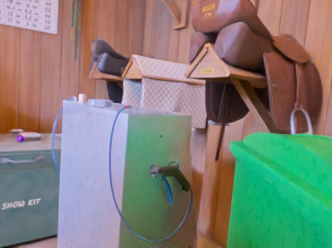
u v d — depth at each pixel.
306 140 0.480
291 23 1.252
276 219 0.470
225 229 1.589
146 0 2.383
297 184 0.391
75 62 2.118
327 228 0.307
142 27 2.407
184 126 0.778
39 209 1.454
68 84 2.111
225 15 0.871
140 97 1.619
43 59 1.985
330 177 0.353
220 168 1.625
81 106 0.848
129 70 1.480
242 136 1.485
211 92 1.192
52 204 1.490
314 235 0.356
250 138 0.675
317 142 0.469
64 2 2.010
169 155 0.754
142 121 0.674
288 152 0.473
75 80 2.137
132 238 0.708
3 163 1.323
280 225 0.454
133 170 0.677
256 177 0.579
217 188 1.642
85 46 2.145
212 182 1.678
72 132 0.911
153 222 0.750
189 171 0.821
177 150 0.773
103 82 2.270
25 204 1.409
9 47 1.851
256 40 0.890
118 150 0.677
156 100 1.426
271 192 0.499
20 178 1.378
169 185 0.737
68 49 2.074
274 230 0.474
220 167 1.624
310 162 0.403
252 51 0.891
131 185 0.680
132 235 0.707
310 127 1.030
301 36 1.212
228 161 1.568
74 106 0.892
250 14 0.848
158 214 0.759
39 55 1.966
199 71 0.991
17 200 1.384
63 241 0.988
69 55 2.085
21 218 1.408
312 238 0.360
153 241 0.716
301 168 0.427
